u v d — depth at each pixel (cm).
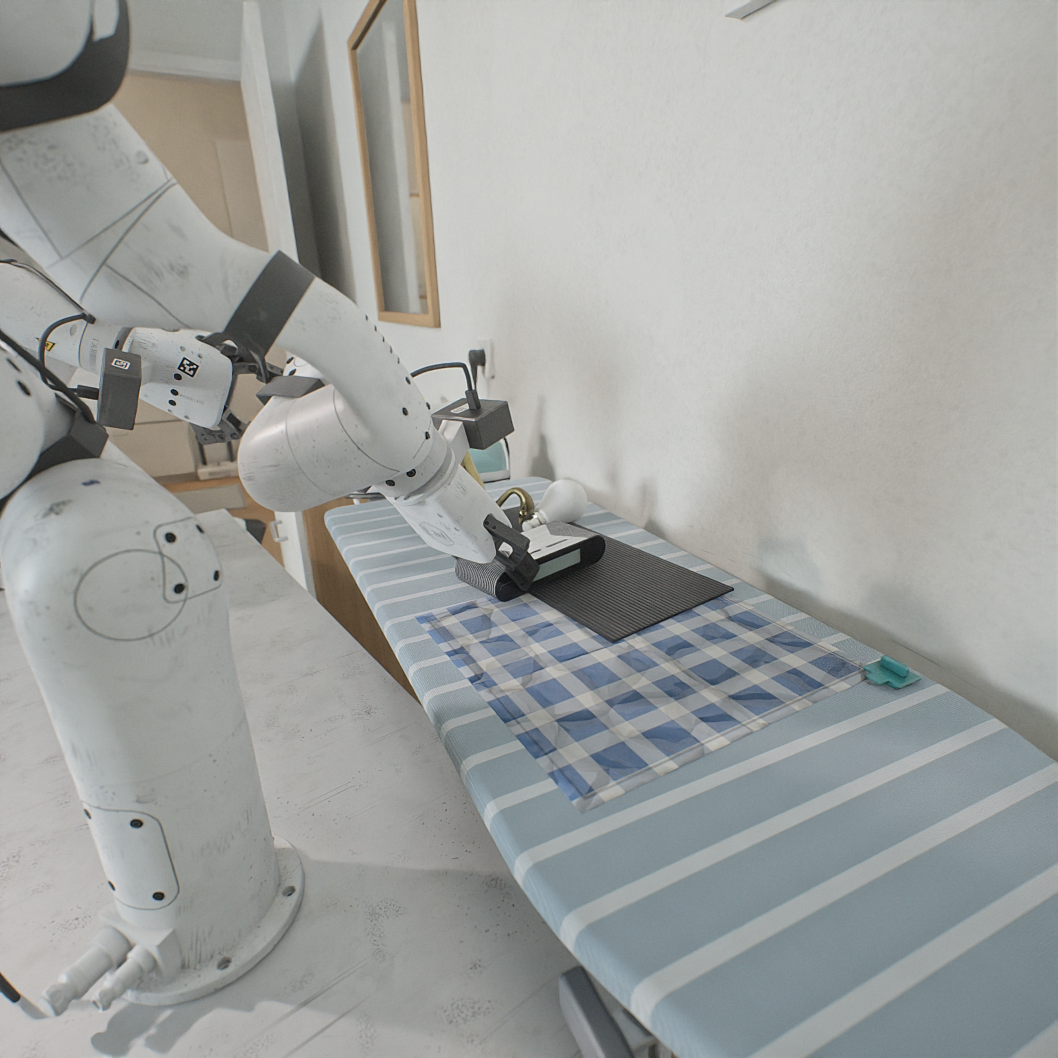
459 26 120.8
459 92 126.0
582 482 108.8
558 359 108.7
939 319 51.3
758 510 72.6
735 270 69.5
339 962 41.8
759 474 71.5
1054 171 43.3
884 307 55.2
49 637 31.2
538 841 37.7
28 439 30.0
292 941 43.2
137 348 69.0
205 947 40.9
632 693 50.9
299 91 270.1
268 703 68.2
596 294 94.7
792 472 67.2
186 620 34.4
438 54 132.0
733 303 70.6
